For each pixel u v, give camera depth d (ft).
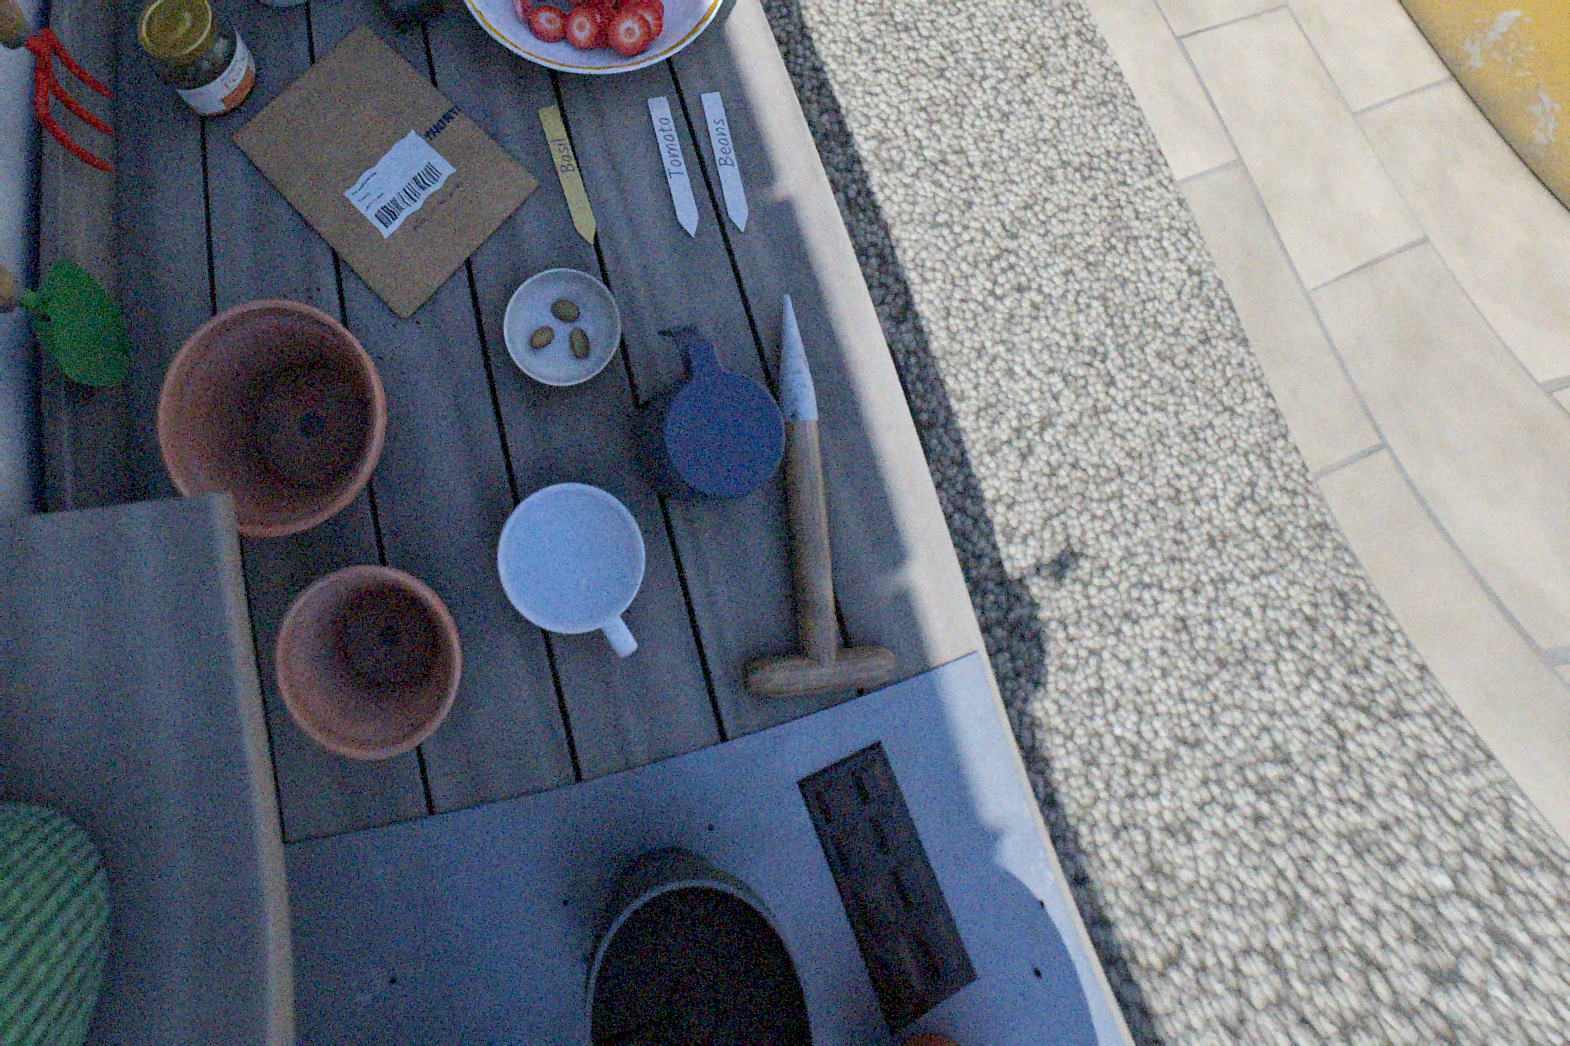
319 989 1.347
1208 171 5.173
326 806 1.503
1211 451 4.271
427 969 1.363
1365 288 4.725
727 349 2.021
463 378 1.981
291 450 1.868
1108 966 3.187
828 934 1.394
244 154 2.249
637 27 2.252
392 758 1.557
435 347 2.016
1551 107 4.989
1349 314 4.644
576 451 1.902
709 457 1.515
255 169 2.229
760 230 2.170
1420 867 3.392
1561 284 4.736
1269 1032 3.144
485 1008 1.338
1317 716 3.614
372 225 2.148
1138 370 4.531
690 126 2.337
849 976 1.365
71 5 2.108
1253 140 5.271
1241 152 5.228
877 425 1.926
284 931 0.700
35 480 1.579
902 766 1.540
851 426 1.926
